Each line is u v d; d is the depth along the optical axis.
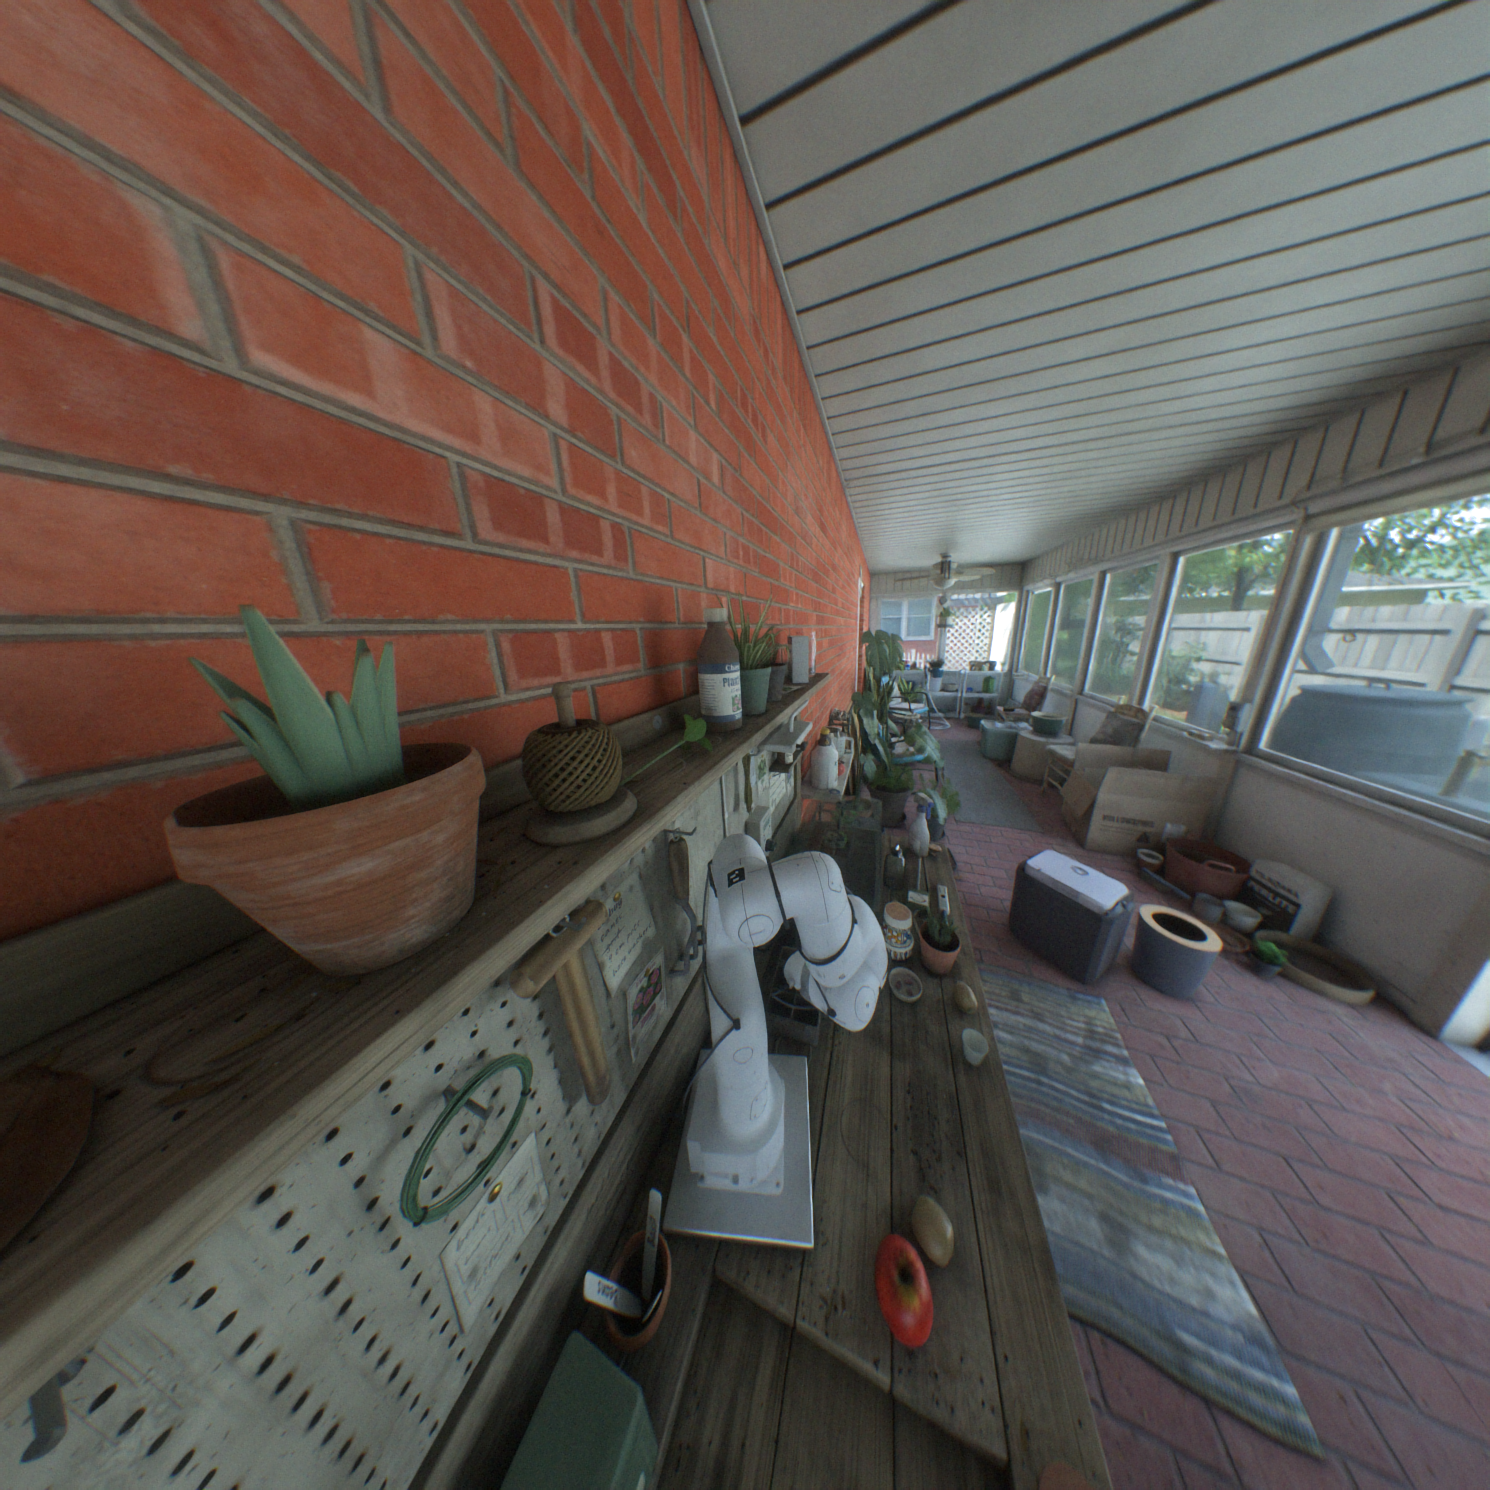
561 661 0.381
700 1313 0.393
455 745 0.211
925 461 2.064
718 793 0.691
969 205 0.788
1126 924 1.545
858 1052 0.638
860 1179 0.486
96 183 0.143
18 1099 0.114
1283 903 1.703
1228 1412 0.685
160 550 0.163
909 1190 0.474
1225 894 1.920
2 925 0.136
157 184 0.156
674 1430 0.342
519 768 0.325
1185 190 0.762
